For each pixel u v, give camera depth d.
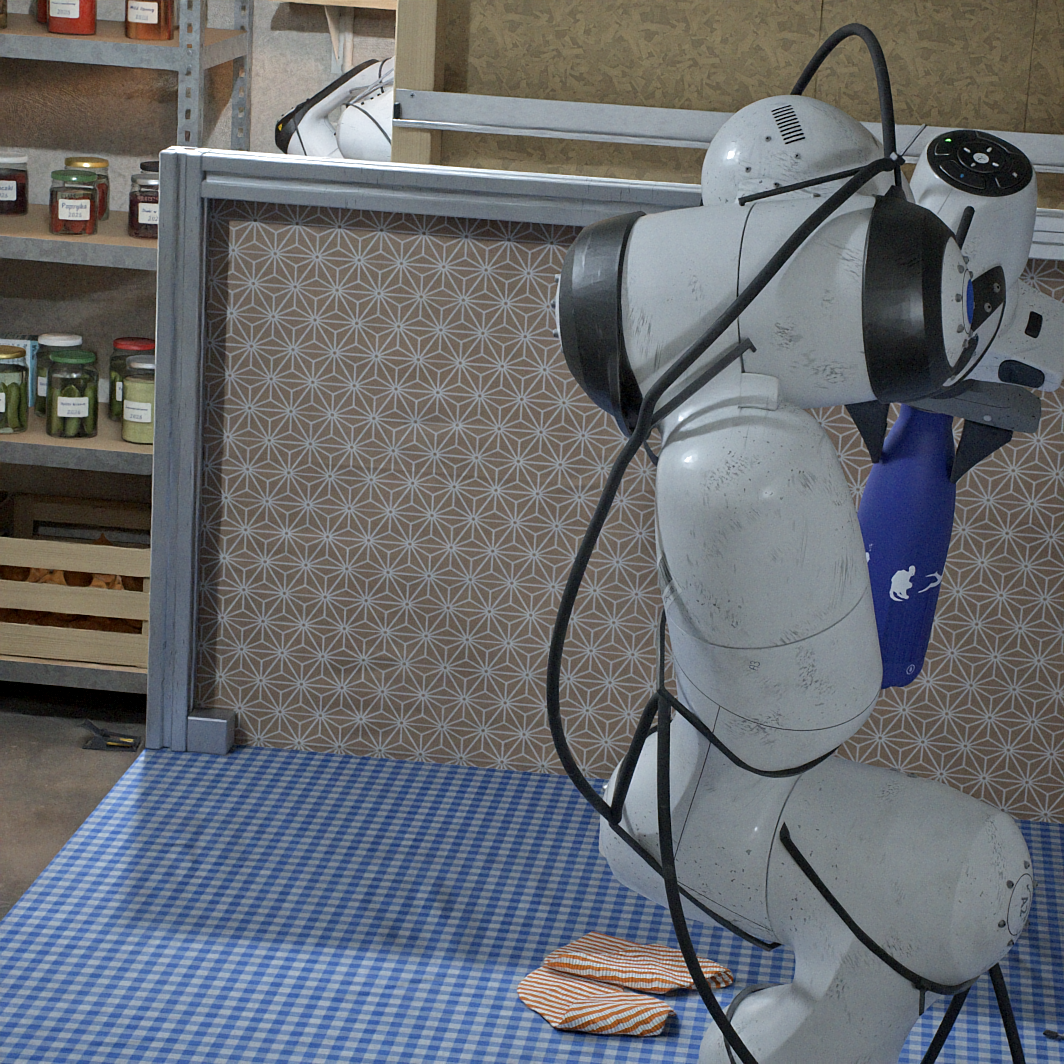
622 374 1.592
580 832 2.822
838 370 1.566
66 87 5.893
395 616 2.963
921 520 2.231
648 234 1.596
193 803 2.844
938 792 1.683
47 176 5.940
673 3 3.377
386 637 2.969
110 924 2.548
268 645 2.987
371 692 2.985
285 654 2.987
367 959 2.503
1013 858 1.664
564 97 3.419
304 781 2.919
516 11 3.404
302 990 2.434
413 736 2.990
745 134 1.653
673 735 1.691
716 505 1.542
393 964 2.495
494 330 2.882
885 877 1.655
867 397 1.588
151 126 5.886
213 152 2.864
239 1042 2.333
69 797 5.400
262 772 2.938
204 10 5.414
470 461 2.916
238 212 2.889
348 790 2.901
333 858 2.723
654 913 2.636
